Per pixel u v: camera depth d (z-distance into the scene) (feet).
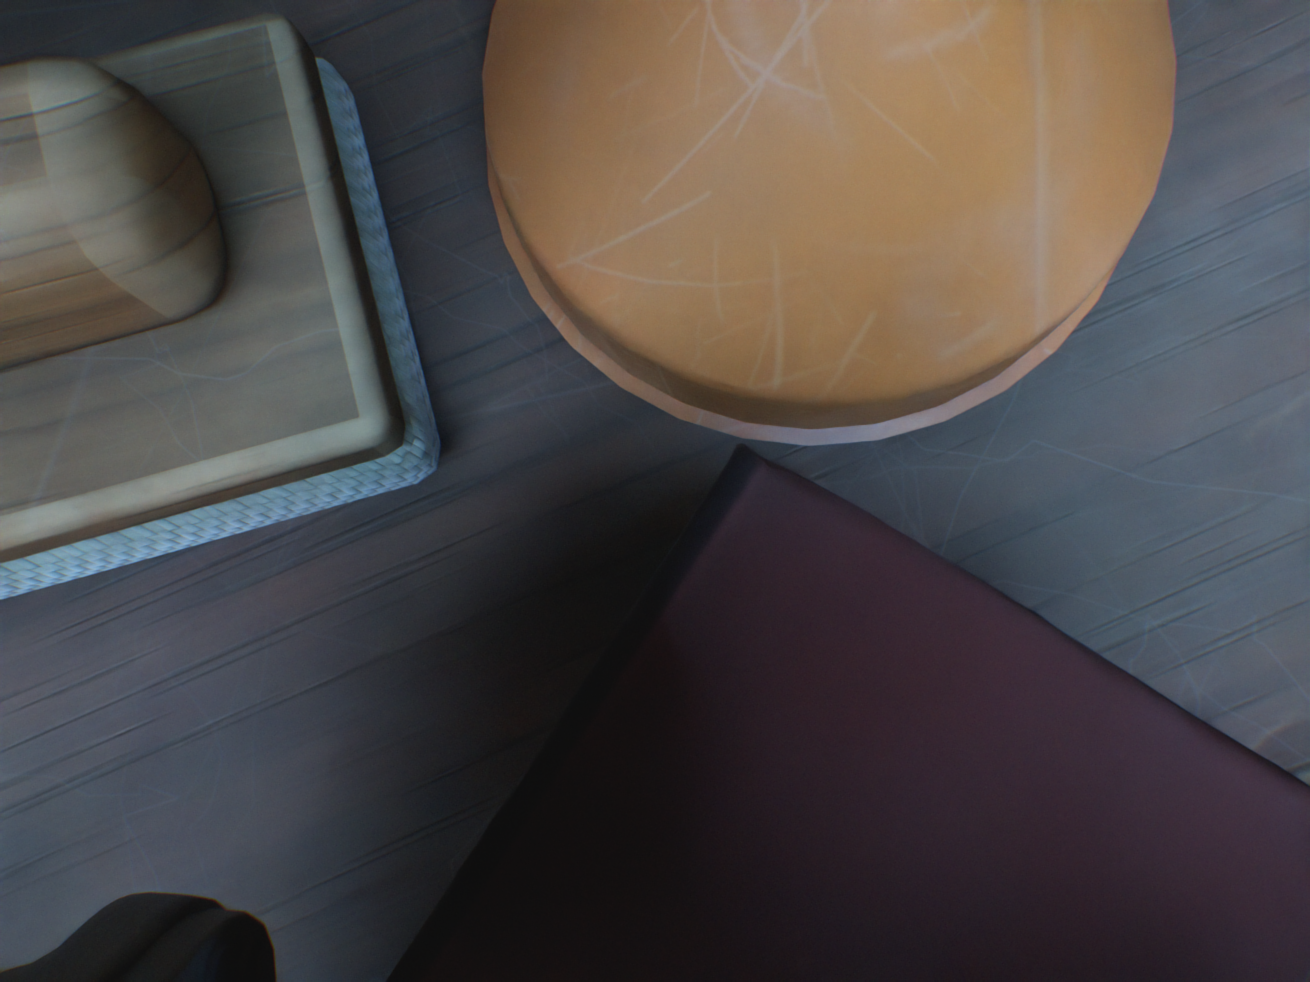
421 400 0.398
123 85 0.310
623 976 0.220
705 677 0.231
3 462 0.355
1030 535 0.402
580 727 0.230
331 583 0.412
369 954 0.385
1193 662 0.390
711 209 0.336
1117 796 0.222
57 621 0.414
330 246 0.366
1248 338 0.412
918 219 0.329
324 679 0.405
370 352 0.361
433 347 0.428
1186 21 0.439
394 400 0.368
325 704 0.403
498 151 0.392
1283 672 0.388
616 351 0.399
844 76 0.300
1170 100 0.382
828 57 0.297
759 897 0.222
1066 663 0.228
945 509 0.405
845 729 0.227
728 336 0.361
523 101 0.376
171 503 0.358
